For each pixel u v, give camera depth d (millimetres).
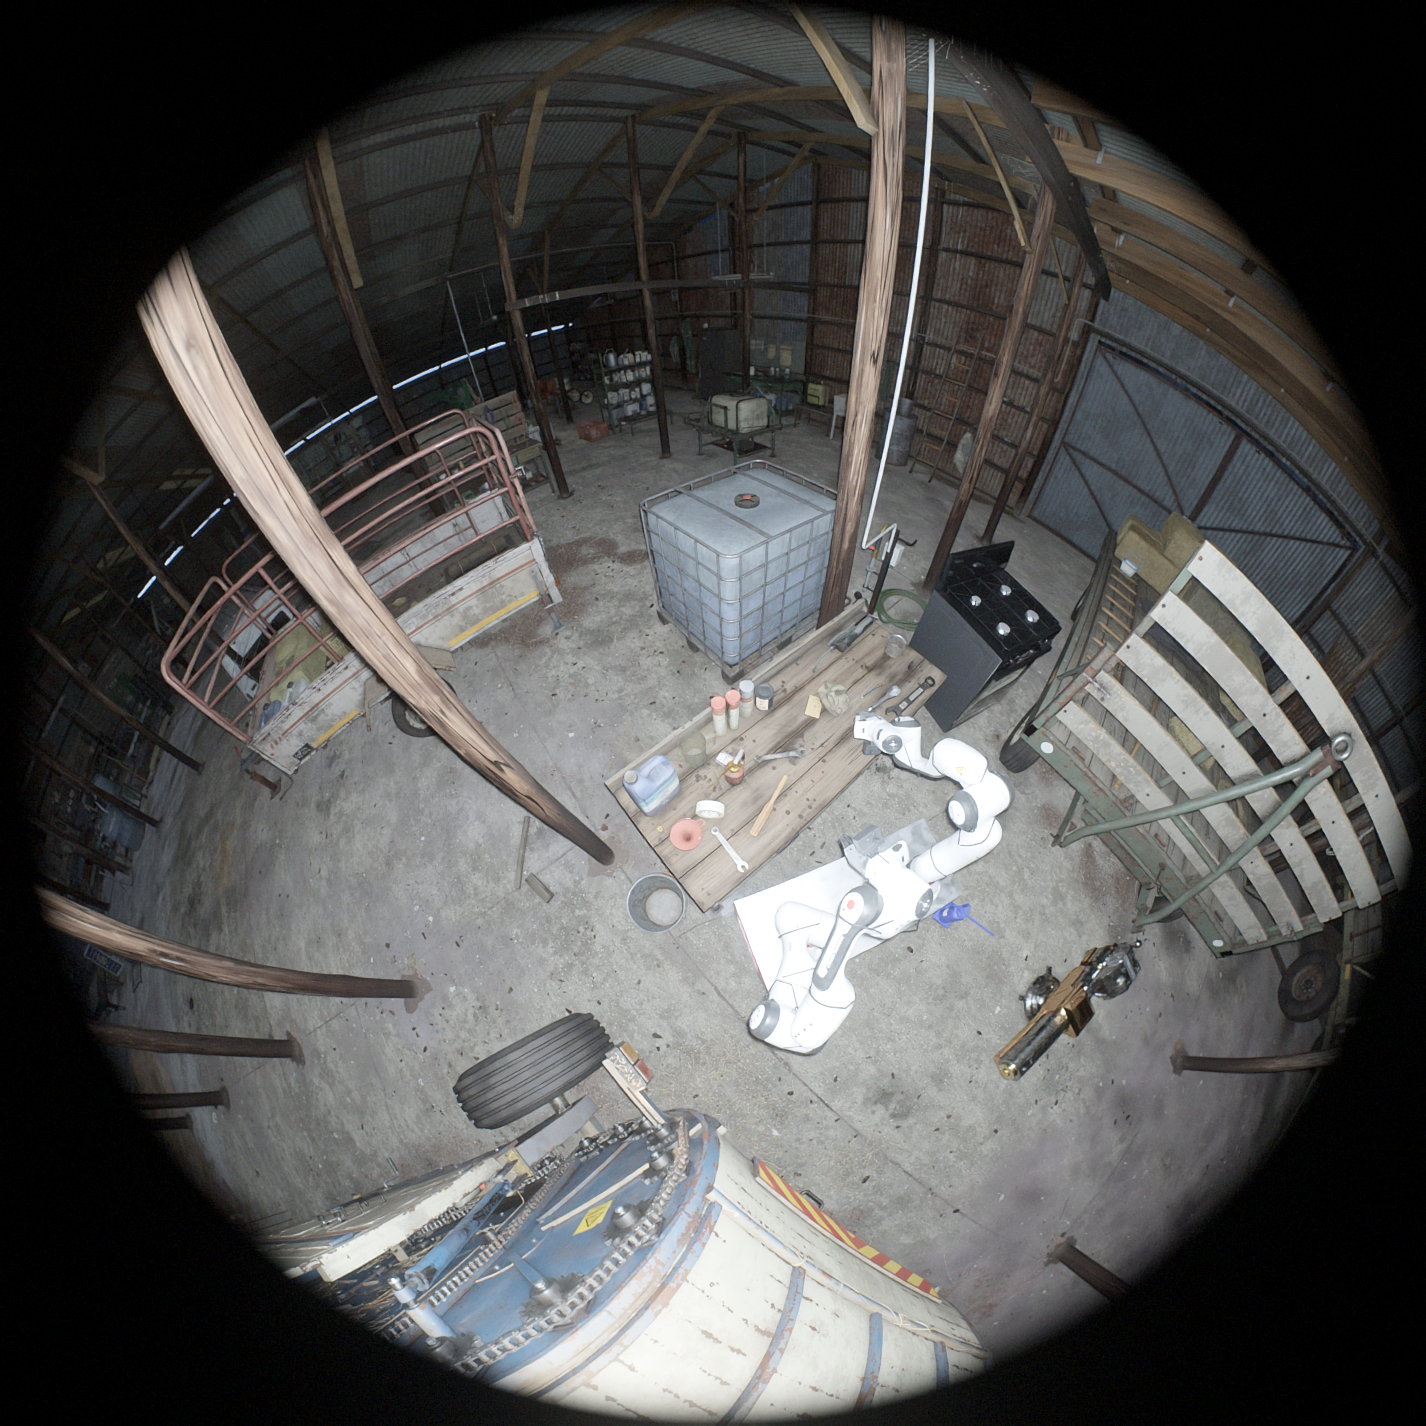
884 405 5329
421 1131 1147
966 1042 1514
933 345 3837
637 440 6185
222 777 2529
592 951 1959
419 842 2296
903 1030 1622
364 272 2109
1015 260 2080
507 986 1807
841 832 2316
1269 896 550
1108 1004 1400
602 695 2957
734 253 4684
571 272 5772
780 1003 852
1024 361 3098
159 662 3762
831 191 2711
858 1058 1562
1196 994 1150
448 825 2378
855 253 3475
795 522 2266
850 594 3512
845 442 1457
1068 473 3708
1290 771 454
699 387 7758
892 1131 1274
